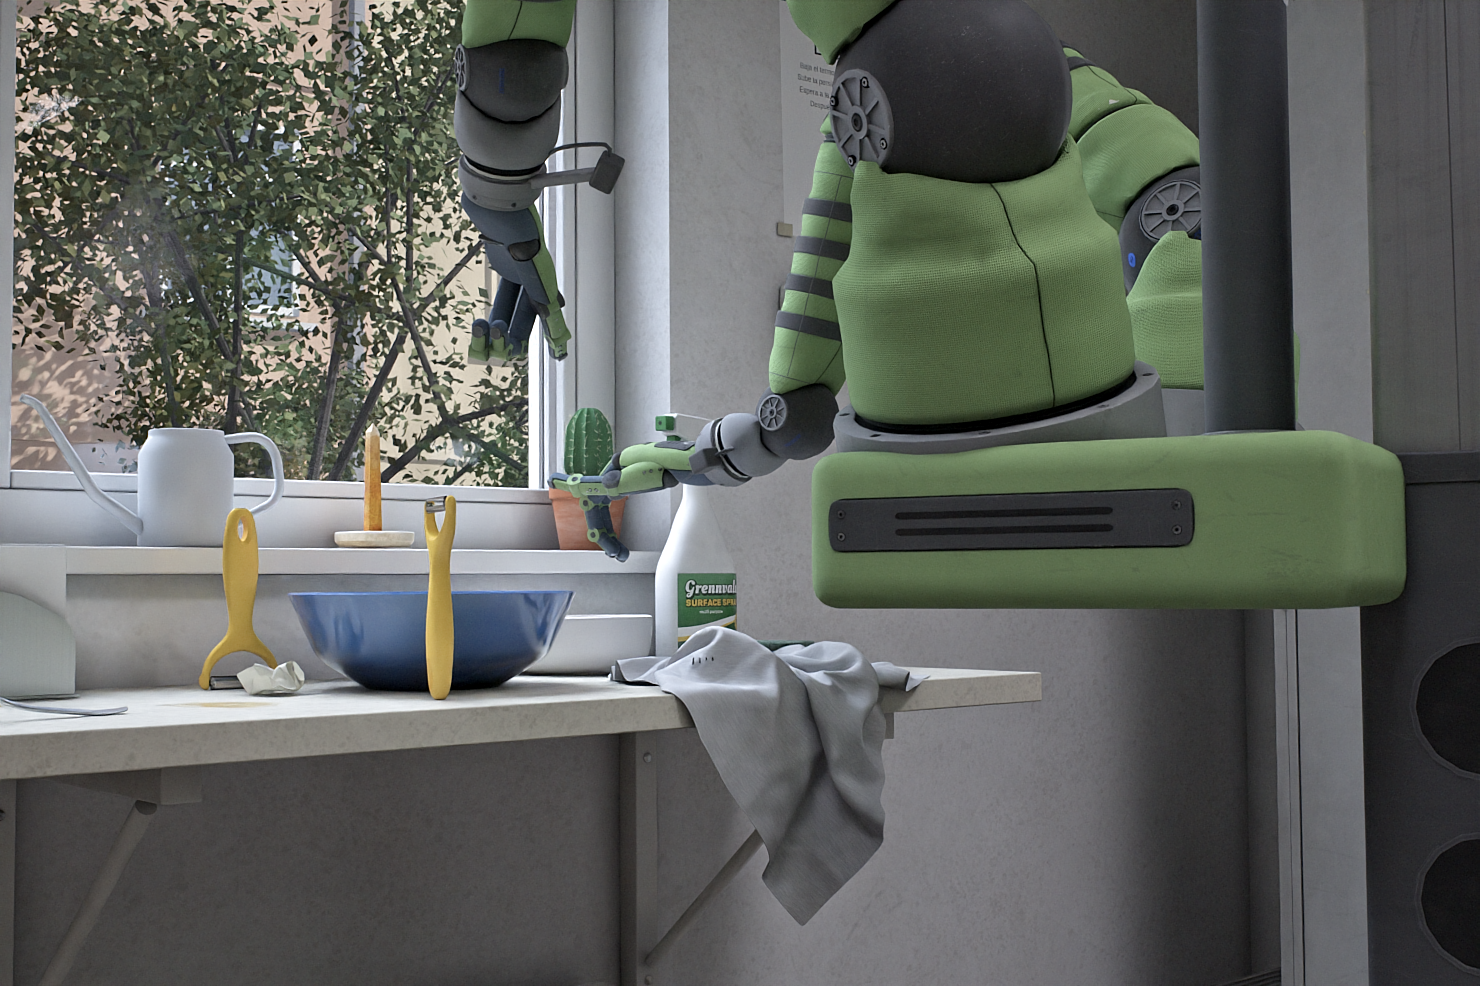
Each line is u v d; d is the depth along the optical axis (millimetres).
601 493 1713
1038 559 841
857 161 888
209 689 1547
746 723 1476
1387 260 923
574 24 2087
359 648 1469
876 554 883
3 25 1648
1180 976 2622
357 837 1740
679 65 2055
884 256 885
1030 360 864
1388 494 850
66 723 1171
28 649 1427
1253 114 1041
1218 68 1051
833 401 1621
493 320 1421
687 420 1902
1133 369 943
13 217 1649
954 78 845
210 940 1636
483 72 1255
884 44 861
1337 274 2122
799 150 2173
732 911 2055
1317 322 2140
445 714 1291
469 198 1335
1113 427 875
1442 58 913
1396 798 896
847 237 1589
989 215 860
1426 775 889
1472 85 906
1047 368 867
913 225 868
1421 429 911
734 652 1529
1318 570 777
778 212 2149
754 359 2113
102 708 1314
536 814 1880
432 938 1791
